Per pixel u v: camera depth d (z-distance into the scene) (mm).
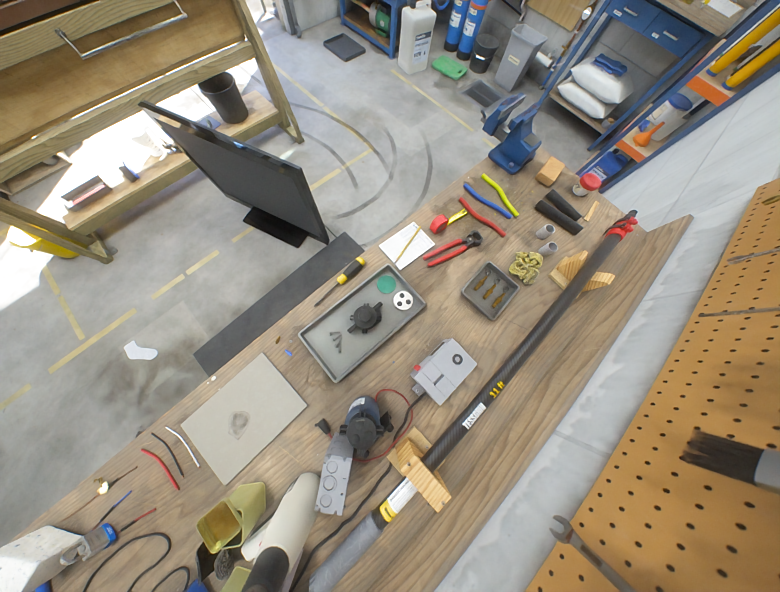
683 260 476
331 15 2314
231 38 1216
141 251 1480
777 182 406
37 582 328
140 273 1438
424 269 578
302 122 1878
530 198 663
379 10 2031
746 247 356
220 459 432
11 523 1040
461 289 568
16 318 1313
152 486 418
